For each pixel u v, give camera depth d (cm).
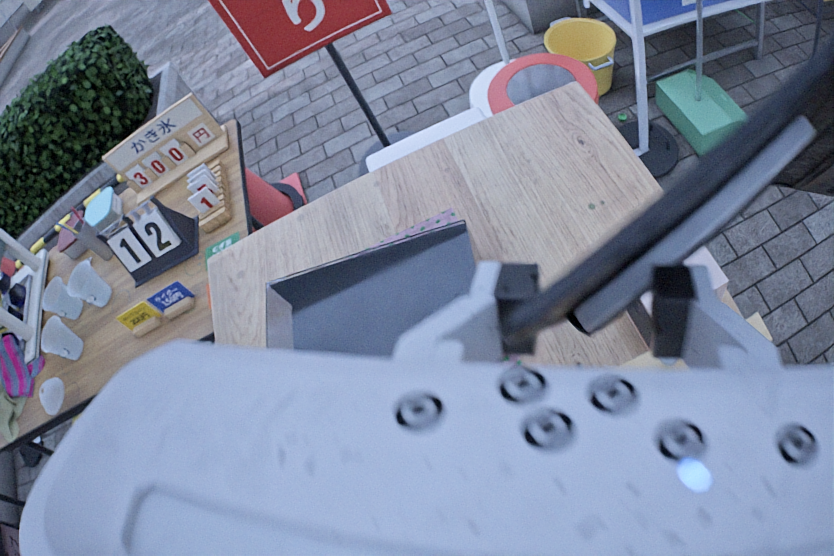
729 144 8.3
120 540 7.1
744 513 5.9
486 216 68.1
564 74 149.0
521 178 69.0
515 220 66.5
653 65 185.2
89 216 126.8
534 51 206.7
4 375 113.5
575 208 64.6
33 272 130.7
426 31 234.2
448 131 148.5
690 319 11.4
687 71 165.5
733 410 7.4
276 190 197.9
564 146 69.2
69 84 161.4
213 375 10.4
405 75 223.0
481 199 69.5
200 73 289.1
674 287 11.7
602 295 13.6
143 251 108.8
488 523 6.9
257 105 249.1
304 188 210.4
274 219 192.2
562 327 58.6
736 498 6.1
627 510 6.6
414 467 7.9
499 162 71.2
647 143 164.8
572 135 69.6
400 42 235.9
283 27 137.3
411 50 230.4
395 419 8.7
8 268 165.4
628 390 8.2
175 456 8.7
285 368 10.2
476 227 67.8
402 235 70.7
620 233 9.1
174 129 119.3
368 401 9.2
